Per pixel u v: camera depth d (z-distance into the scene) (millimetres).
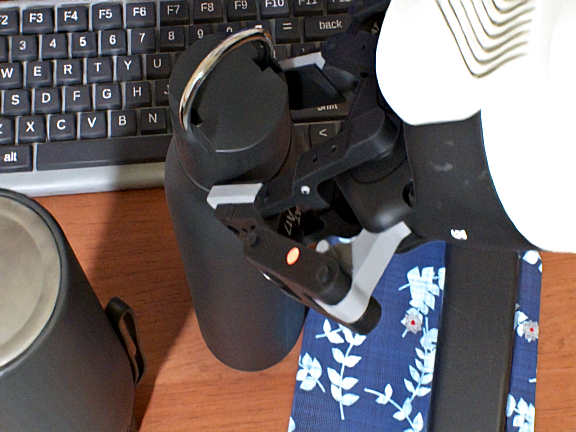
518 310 599
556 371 586
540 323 598
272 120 358
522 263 611
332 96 381
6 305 345
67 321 351
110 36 653
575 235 248
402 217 288
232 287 448
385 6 356
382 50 218
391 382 582
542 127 235
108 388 432
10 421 379
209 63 337
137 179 624
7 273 350
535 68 230
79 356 377
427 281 607
